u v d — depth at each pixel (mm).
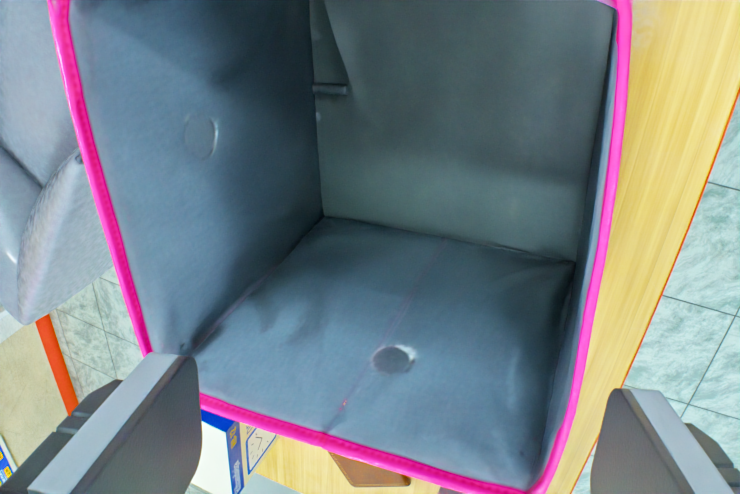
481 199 532
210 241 434
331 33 509
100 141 326
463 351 424
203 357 433
